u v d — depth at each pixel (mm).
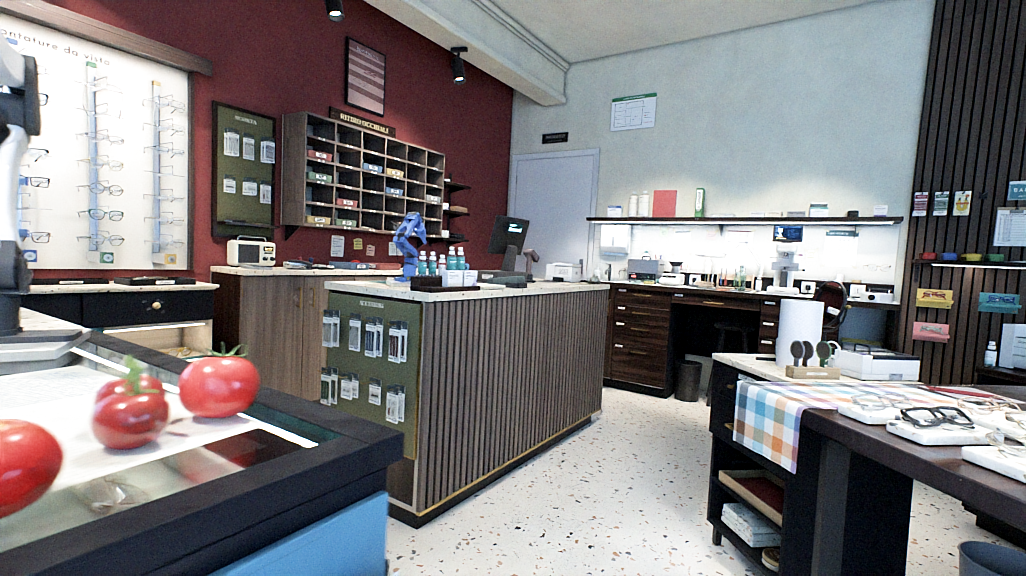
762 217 3748
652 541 1897
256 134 2974
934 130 3351
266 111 3036
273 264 3024
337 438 490
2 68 758
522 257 5208
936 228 3370
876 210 3442
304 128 2995
